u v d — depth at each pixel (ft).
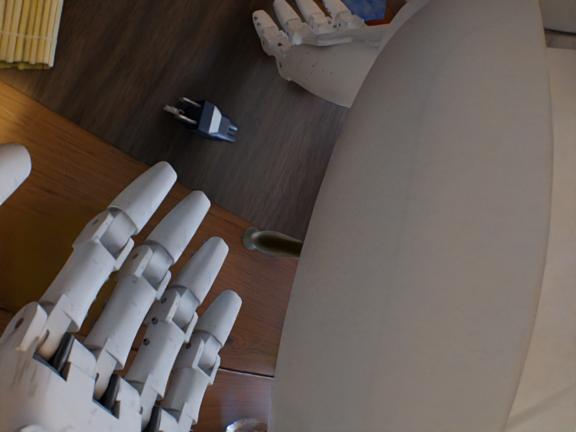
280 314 1.294
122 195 0.431
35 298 0.754
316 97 1.285
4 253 0.698
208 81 0.999
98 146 0.827
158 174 0.465
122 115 0.852
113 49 0.807
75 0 0.718
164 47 0.896
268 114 1.154
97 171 0.833
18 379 0.236
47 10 0.652
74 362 0.304
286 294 1.303
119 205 0.419
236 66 1.052
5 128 0.671
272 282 1.252
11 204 0.701
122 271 0.434
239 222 1.134
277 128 1.185
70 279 0.339
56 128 0.752
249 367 1.226
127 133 0.867
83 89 0.776
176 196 0.985
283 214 1.244
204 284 0.508
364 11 1.408
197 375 0.460
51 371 0.264
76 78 0.760
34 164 0.728
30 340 0.268
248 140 1.115
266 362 1.276
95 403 0.300
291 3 1.158
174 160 0.963
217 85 1.020
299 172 1.271
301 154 1.268
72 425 0.251
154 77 0.892
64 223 0.790
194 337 0.497
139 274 0.423
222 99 1.037
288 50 0.697
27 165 0.239
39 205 0.746
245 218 1.142
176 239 0.480
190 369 0.460
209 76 0.998
